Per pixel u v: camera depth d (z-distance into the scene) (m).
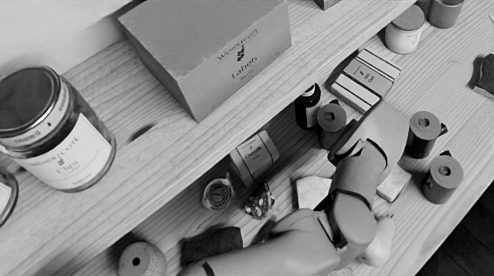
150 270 0.662
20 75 0.363
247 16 0.451
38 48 0.471
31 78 0.360
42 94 0.349
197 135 0.455
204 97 0.446
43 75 0.363
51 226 0.389
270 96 0.485
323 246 0.439
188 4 0.466
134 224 0.407
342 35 0.544
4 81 0.358
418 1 1.153
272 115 0.488
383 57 0.988
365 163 0.596
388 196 0.781
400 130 0.656
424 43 1.054
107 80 0.505
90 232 0.386
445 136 0.886
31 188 0.414
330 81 0.984
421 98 0.949
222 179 0.808
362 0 0.586
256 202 0.791
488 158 0.850
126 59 0.526
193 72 0.409
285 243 0.425
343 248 0.474
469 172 0.832
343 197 0.515
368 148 0.628
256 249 0.398
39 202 0.404
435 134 0.787
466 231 1.576
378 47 1.049
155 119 0.469
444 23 1.063
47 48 0.480
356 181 0.557
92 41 0.521
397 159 0.635
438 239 0.749
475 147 0.867
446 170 0.745
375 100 0.910
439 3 1.022
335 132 0.802
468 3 1.144
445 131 0.800
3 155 0.438
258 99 0.483
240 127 0.460
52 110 0.340
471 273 1.473
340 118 0.814
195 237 0.761
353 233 0.475
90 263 0.726
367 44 1.056
